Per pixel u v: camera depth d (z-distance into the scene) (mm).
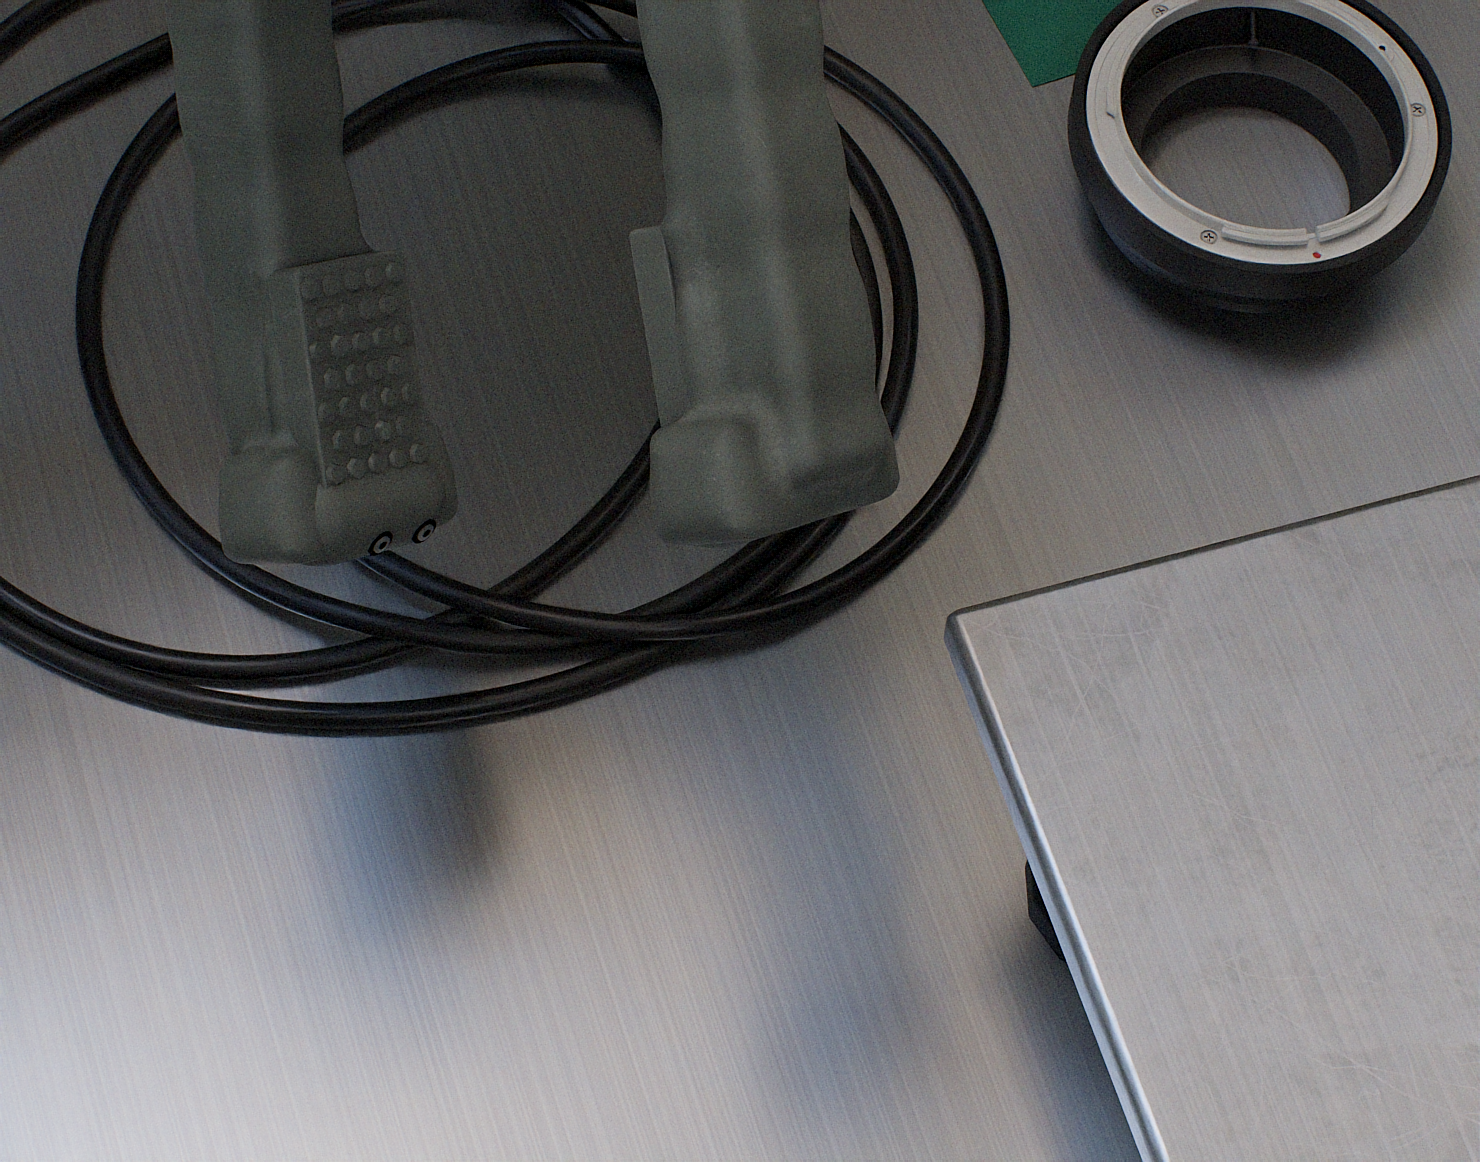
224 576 604
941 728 601
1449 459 631
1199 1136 495
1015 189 652
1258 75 655
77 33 659
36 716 594
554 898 584
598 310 636
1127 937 509
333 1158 561
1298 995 506
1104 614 533
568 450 623
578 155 651
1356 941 510
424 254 640
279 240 519
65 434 619
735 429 470
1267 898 512
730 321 473
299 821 588
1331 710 527
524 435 624
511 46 655
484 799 591
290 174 521
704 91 470
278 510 515
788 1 472
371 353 526
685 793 593
